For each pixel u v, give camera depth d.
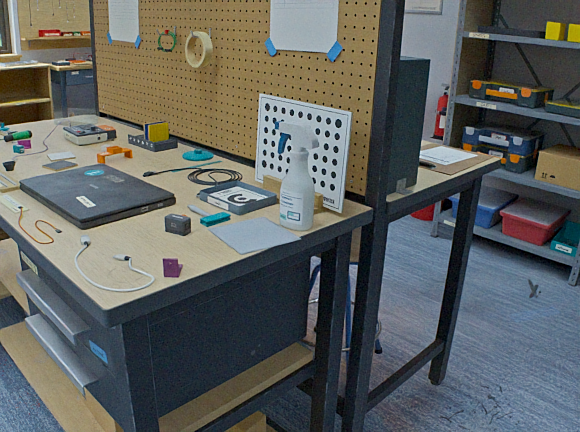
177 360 0.963
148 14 1.616
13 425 1.608
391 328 2.306
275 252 0.945
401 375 1.664
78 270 0.808
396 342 2.205
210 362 1.032
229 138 1.469
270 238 0.965
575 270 2.712
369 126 1.125
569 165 2.664
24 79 4.054
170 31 1.502
